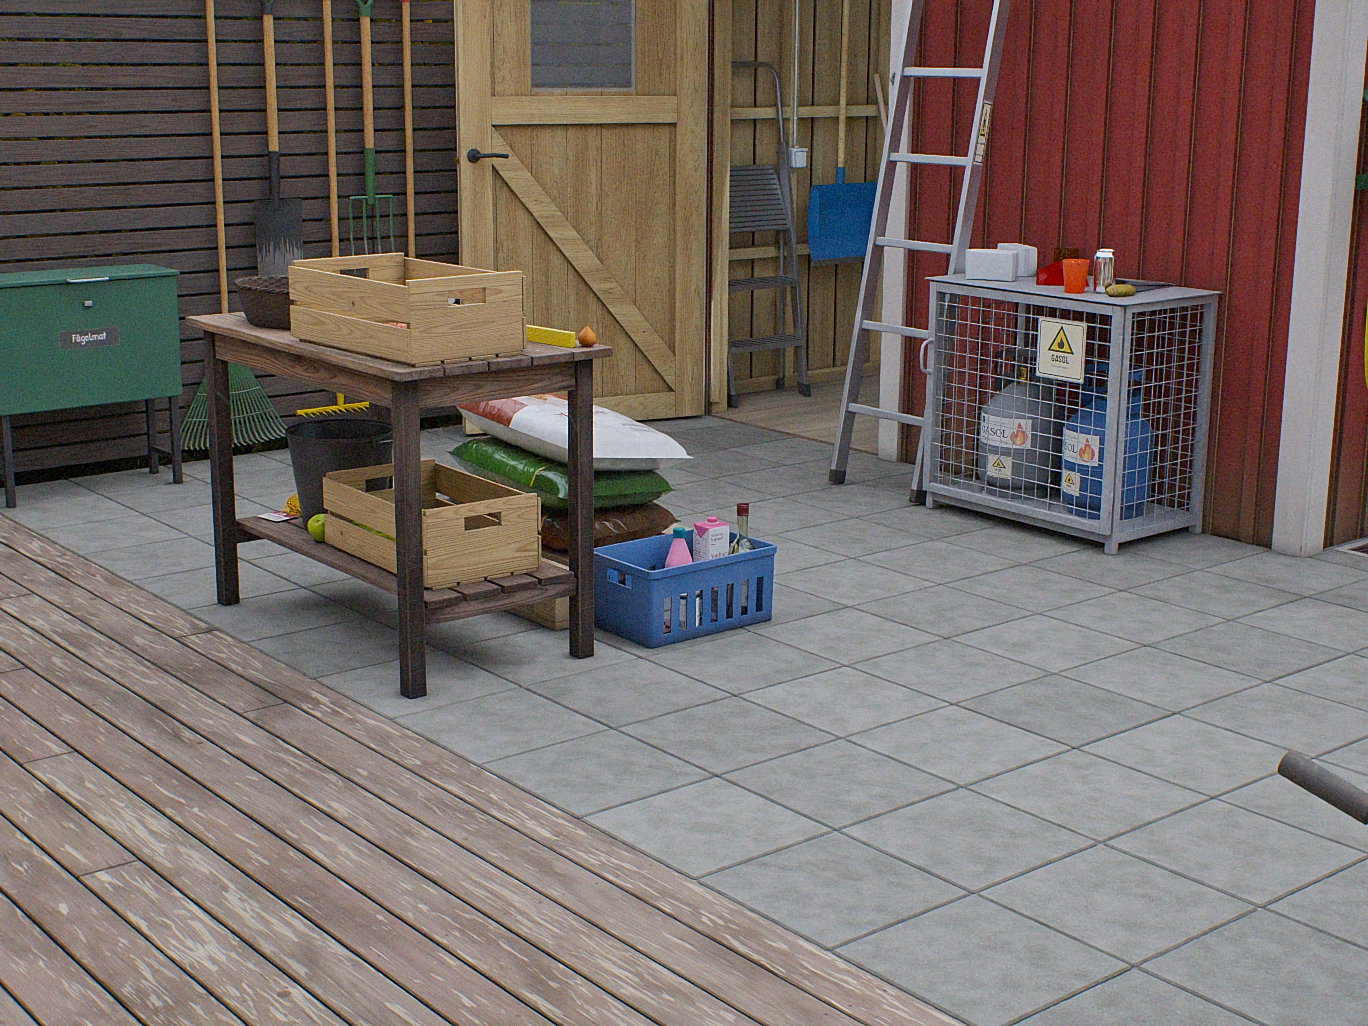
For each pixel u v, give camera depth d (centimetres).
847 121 830.2
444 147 711.2
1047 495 602.7
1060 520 567.4
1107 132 593.6
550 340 446.4
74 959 308.3
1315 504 556.2
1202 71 563.9
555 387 440.7
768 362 826.7
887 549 562.1
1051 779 386.1
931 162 617.5
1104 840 357.1
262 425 680.1
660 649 467.0
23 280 592.5
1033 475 595.9
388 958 308.3
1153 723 418.6
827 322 844.9
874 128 841.3
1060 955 310.9
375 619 490.3
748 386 812.4
